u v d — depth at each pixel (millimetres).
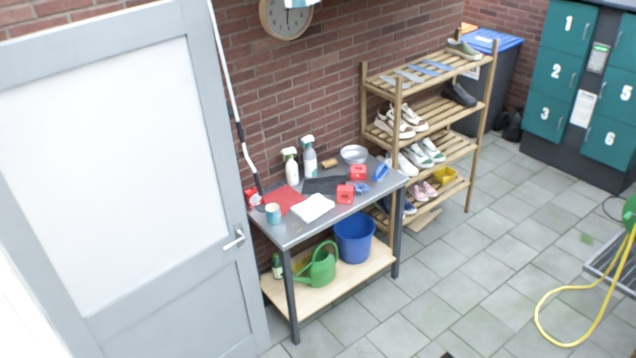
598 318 2637
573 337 2816
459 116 3093
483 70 4256
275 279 3050
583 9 3435
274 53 2376
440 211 3770
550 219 3701
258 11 2212
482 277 3253
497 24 4594
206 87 1786
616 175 3812
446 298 3121
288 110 2611
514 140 4627
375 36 2749
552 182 4094
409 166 3153
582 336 2817
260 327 2708
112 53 1493
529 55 4446
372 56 2810
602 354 2708
